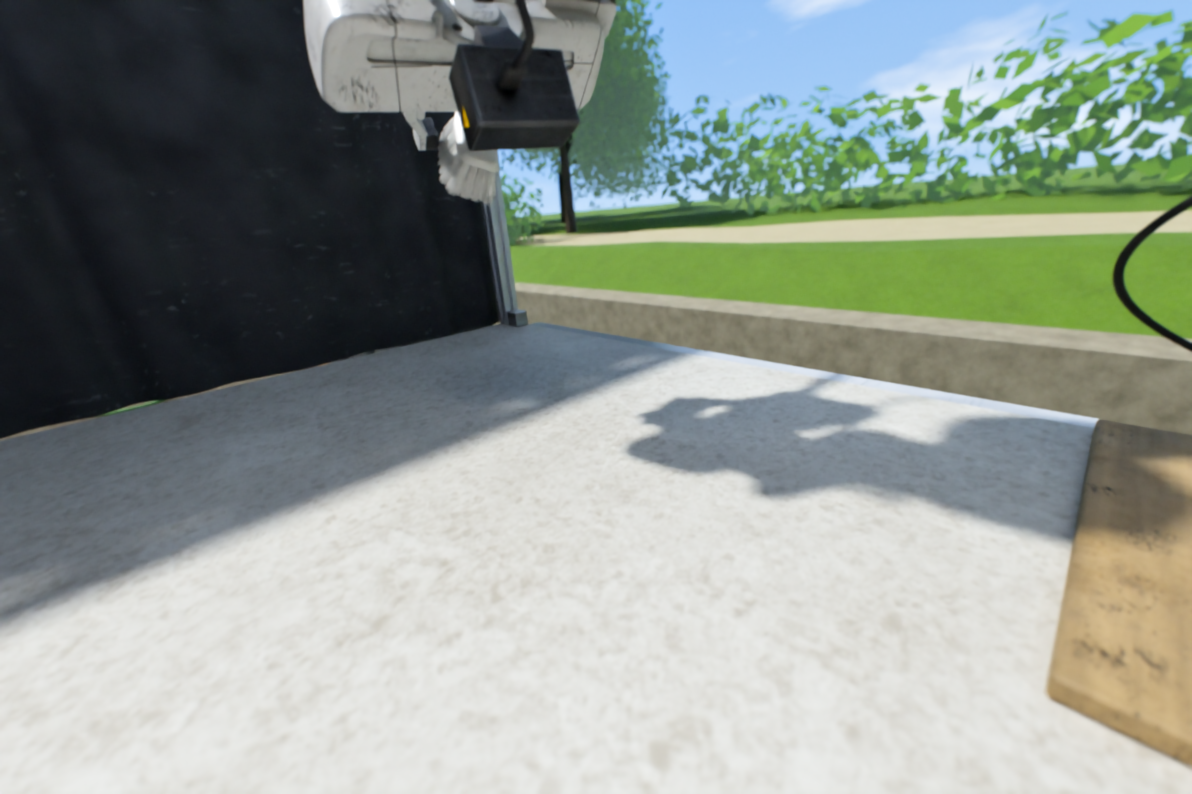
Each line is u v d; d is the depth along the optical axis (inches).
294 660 8.84
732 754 6.79
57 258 21.37
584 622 9.19
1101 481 11.44
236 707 8.03
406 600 10.06
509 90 10.91
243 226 25.18
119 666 8.99
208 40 22.90
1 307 20.33
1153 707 6.52
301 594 10.46
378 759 7.07
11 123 19.83
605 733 7.19
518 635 9.01
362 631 9.37
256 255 25.76
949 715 7.08
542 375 23.90
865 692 7.50
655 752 6.89
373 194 29.53
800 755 6.72
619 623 9.10
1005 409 16.84
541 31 12.65
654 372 23.09
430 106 13.44
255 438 18.90
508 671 8.30
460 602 9.90
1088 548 9.40
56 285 21.34
